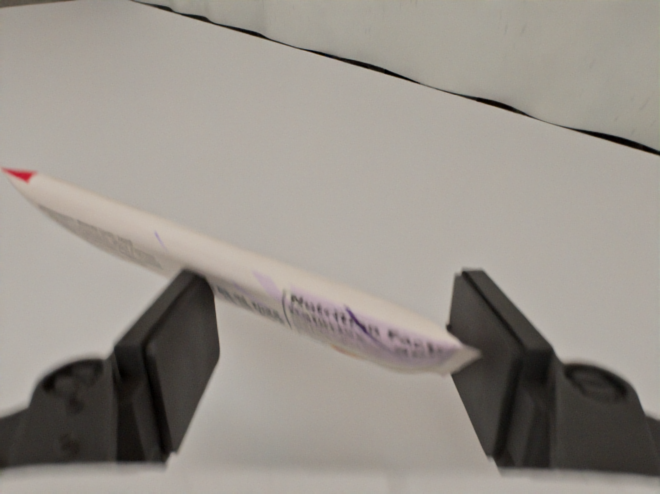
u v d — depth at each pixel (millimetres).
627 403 60
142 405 73
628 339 212
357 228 279
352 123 418
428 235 276
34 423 56
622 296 237
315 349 201
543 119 443
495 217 295
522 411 72
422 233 277
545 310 226
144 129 392
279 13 643
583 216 300
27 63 543
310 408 177
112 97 455
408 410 178
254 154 358
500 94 479
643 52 371
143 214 106
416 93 497
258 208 294
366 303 89
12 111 416
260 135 389
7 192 300
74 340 200
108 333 204
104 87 480
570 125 430
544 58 420
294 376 189
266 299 96
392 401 181
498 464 82
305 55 613
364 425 172
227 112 431
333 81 521
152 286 231
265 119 419
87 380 67
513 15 430
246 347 201
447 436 169
